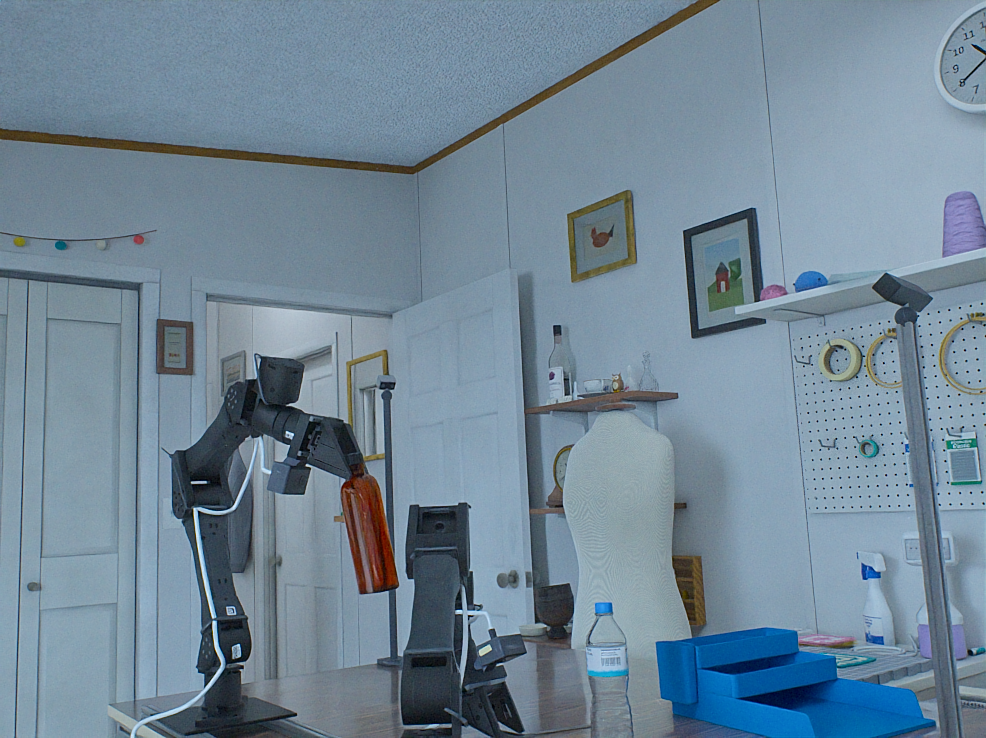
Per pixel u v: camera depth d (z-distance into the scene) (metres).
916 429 1.175
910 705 1.427
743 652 1.541
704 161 2.863
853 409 2.396
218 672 1.538
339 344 4.701
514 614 3.220
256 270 3.682
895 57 2.377
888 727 1.365
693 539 2.819
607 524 2.342
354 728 1.531
